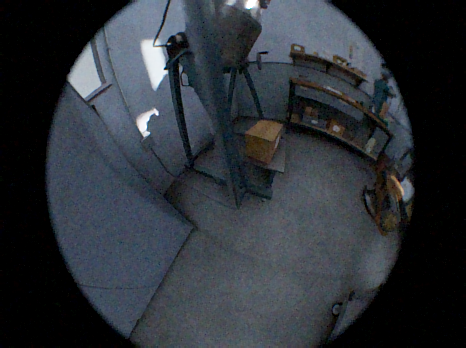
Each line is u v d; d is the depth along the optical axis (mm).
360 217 266
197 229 579
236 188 414
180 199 760
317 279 207
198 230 574
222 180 726
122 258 112
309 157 838
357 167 557
